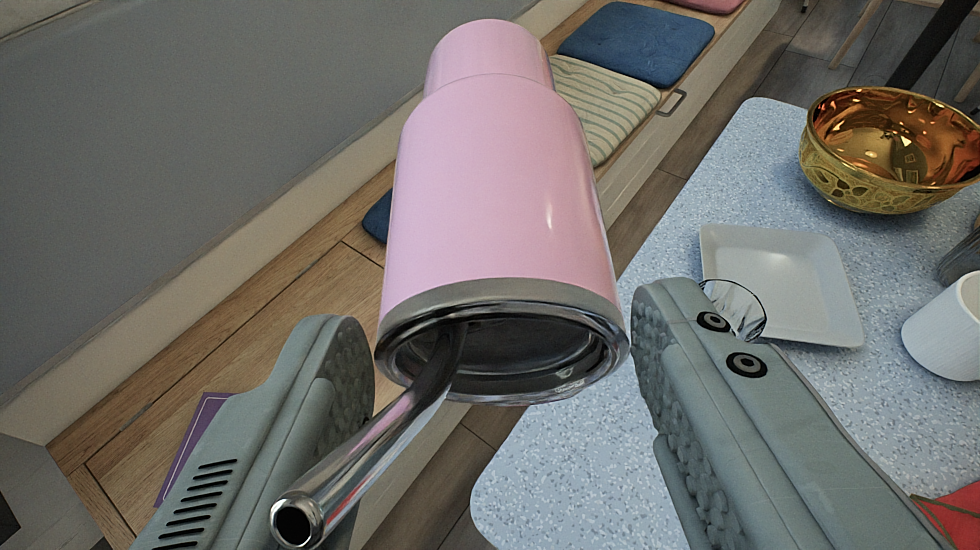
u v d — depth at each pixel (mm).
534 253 100
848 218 607
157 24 641
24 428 762
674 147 1804
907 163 631
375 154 1124
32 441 783
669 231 615
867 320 520
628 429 468
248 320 933
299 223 1033
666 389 84
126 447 794
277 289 971
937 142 604
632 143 1243
